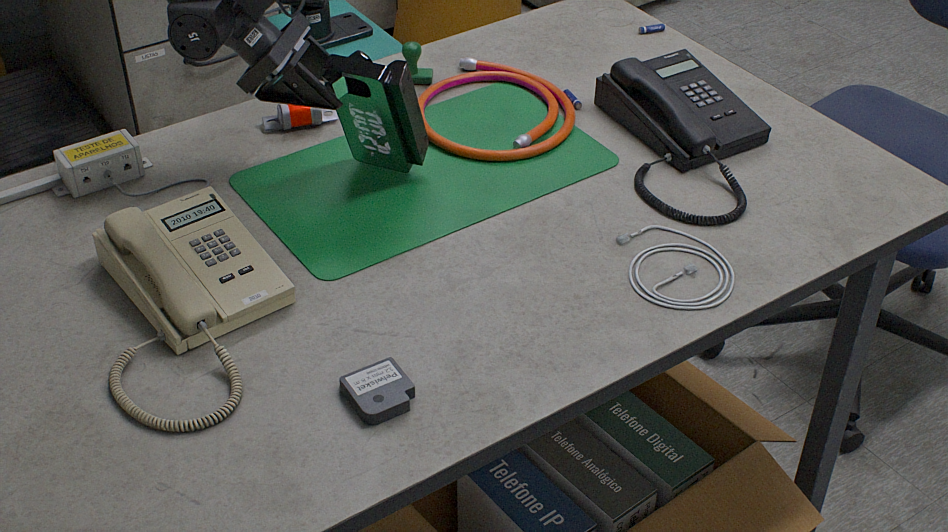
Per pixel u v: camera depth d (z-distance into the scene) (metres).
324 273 1.388
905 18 3.523
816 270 1.403
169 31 1.323
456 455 1.169
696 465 1.804
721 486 1.752
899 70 3.278
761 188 1.535
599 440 1.881
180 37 1.325
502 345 1.296
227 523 1.102
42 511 1.112
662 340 1.304
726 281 1.379
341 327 1.317
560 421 1.230
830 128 1.650
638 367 1.270
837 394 1.735
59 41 3.090
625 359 1.280
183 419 1.205
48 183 1.516
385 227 1.460
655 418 1.880
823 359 2.362
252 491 1.132
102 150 1.508
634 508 1.748
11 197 1.496
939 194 1.527
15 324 1.317
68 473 1.148
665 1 3.603
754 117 1.613
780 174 1.560
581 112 1.680
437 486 1.163
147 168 1.561
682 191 1.528
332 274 1.387
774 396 2.279
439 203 1.500
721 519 1.721
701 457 1.817
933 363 2.355
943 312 2.477
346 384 1.222
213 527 1.098
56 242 1.434
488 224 1.470
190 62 2.707
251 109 1.679
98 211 1.485
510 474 1.787
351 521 1.111
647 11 3.550
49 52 3.287
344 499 1.125
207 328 1.283
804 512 1.759
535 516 1.724
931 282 2.494
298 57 1.407
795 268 1.405
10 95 2.928
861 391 2.292
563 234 1.454
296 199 1.505
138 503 1.120
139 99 2.704
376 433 1.192
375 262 1.405
